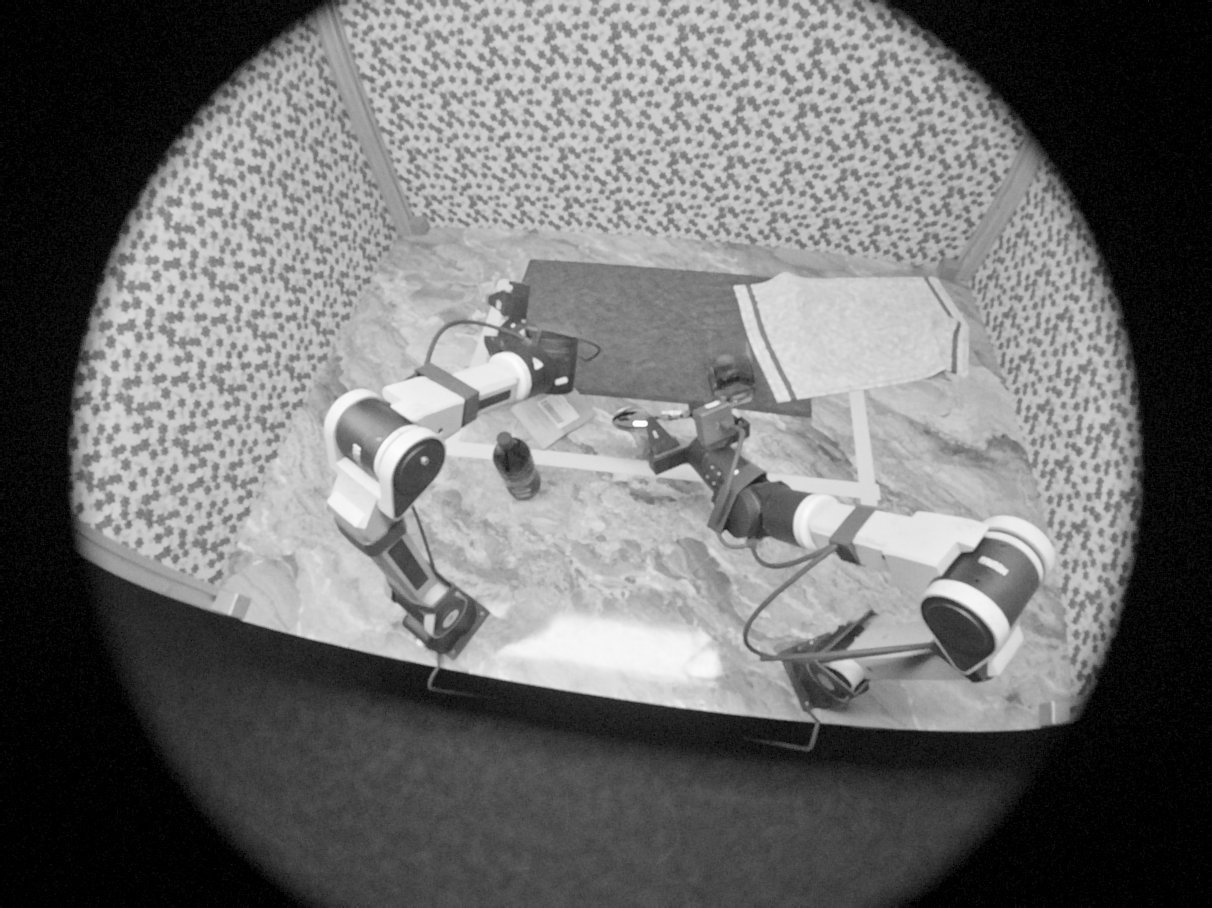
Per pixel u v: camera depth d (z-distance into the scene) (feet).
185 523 2.204
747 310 3.257
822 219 3.347
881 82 2.445
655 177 3.285
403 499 1.299
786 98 2.662
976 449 2.699
